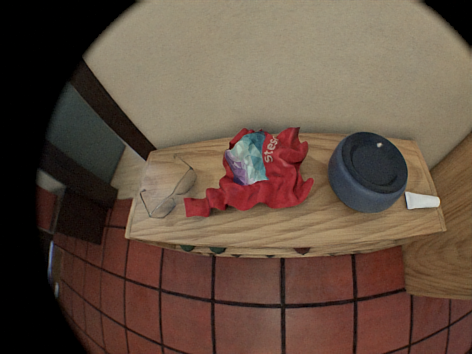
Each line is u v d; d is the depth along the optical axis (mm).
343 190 254
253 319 666
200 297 713
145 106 277
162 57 185
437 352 449
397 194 221
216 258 787
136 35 124
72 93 444
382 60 203
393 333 572
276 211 320
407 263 676
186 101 294
